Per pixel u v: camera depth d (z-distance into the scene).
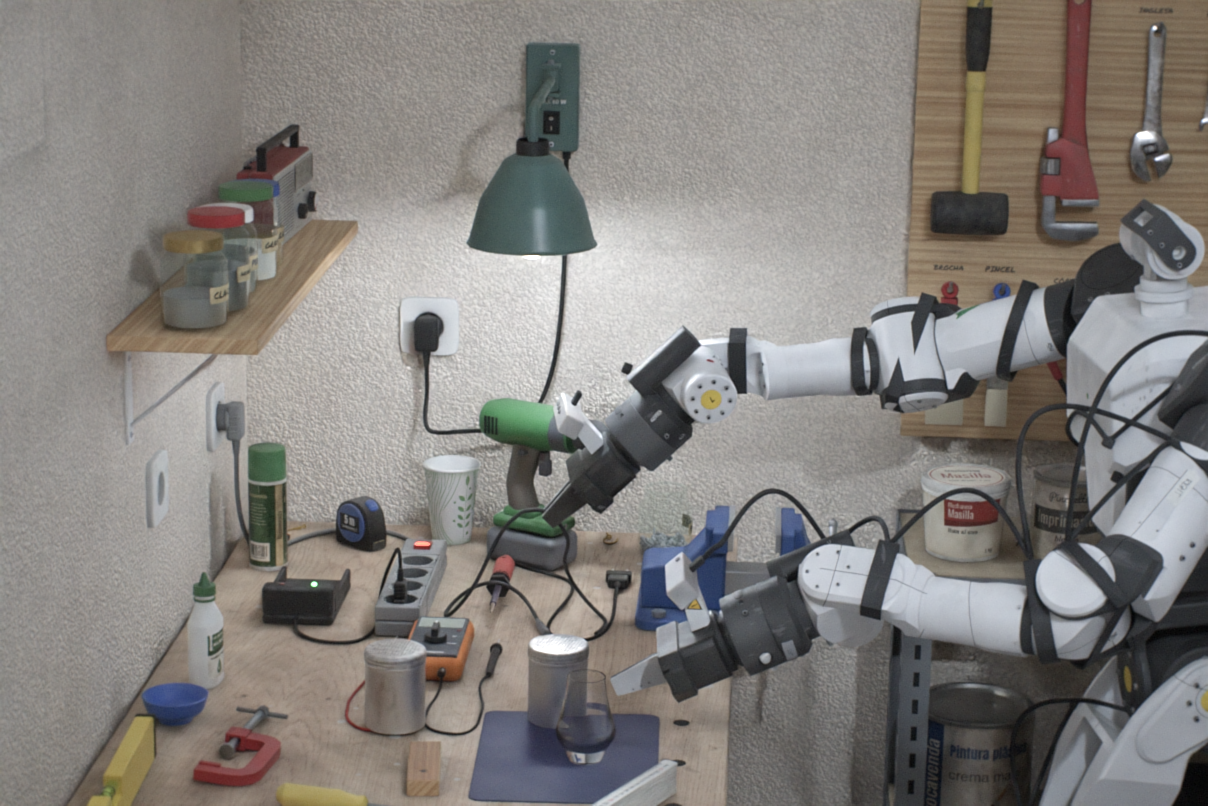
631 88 3.574
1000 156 3.538
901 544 3.579
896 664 3.741
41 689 2.681
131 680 3.073
